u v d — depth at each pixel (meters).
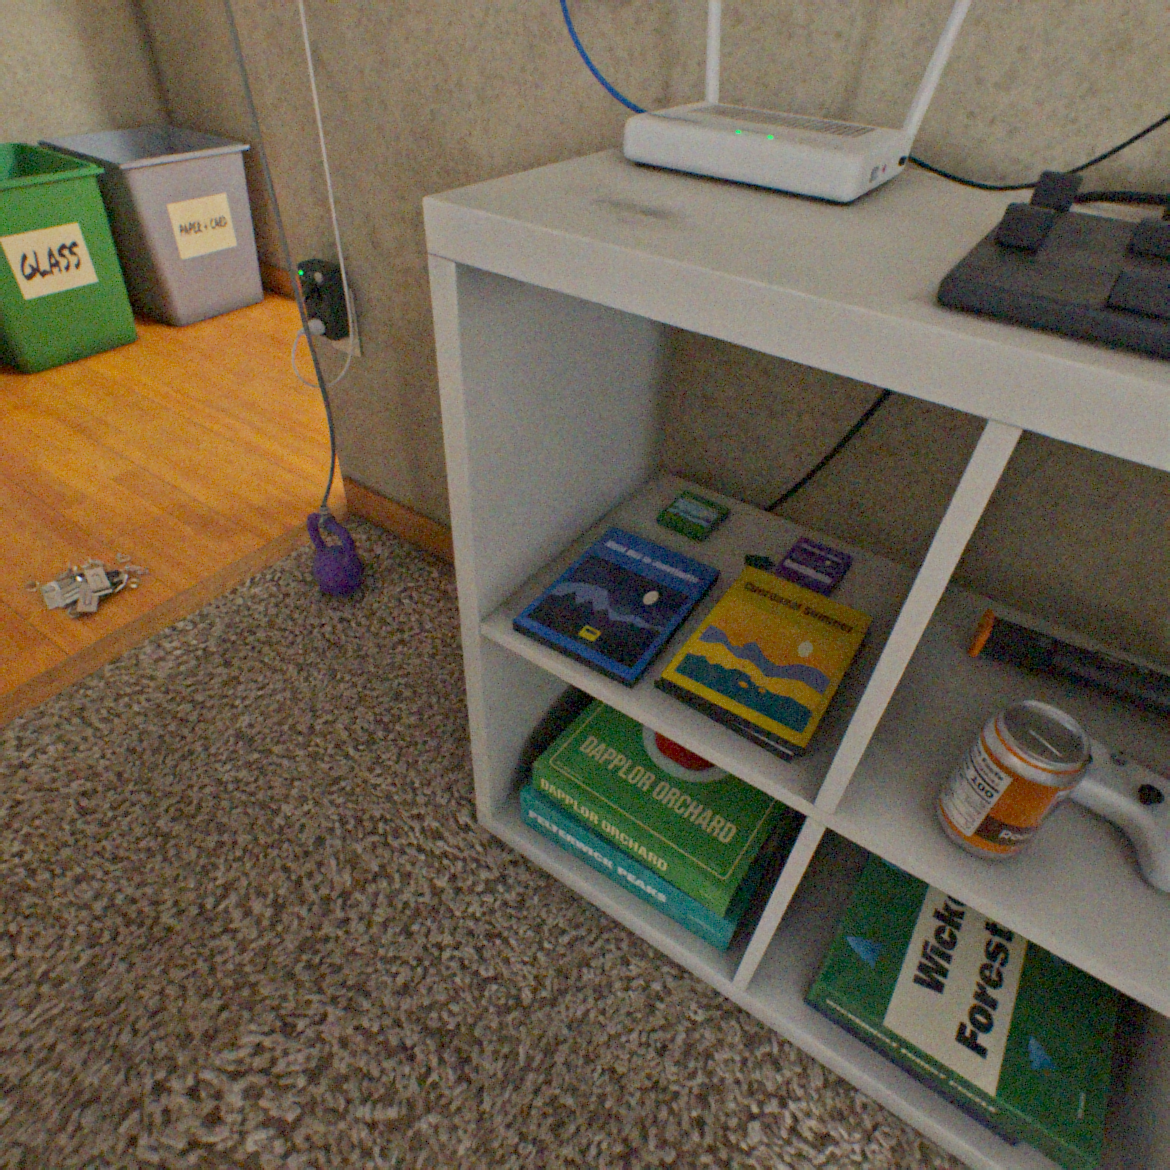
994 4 0.564
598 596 0.736
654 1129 0.738
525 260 0.461
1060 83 0.566
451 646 1.233
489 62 0.826
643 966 0.857
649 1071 0.777
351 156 1.014
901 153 0.552
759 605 0.717
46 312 1.849
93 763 1.029
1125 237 0.424
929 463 0.779
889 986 0.714
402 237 1.039
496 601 0.732
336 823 0.977
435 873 0.931
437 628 1.263
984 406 0.353
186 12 1.996
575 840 0.893
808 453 0.854
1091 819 0.582
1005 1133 0.706
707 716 0.641
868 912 0.770
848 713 0.653
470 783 1.033
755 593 0.730
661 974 0.851
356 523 1.479
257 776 1.026
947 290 0.358
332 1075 0.761
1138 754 0.633
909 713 0.656
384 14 0.869
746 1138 0.736
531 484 0.697
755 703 0.622
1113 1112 0.702
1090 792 0.575
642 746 0.899
